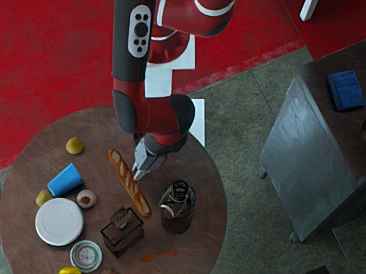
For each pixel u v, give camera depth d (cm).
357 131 185.4
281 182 249.1
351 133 185.4
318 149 200.1
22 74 301.6
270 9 295.9
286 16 294.2
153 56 194.5
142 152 159.6
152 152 154.7
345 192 192.7
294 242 264.2
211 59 293.1
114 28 131.9
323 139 193.3
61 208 173.3
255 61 290.5
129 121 138.1
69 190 177.9
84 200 174.6
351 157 183.8
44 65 301.5
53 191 175.3
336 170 192.8
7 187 182.1
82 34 303.2
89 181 179.9
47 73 300.3
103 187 179.0
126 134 182.1
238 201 276.4
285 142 227.0
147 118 138.4
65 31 304.6
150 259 172.5
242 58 291.6
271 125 283.0
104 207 177.6
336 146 186.1
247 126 284.0
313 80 190.5
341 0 293.2
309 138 203.8
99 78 296.8
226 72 290.7
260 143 281.5
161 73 211.7
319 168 205.4
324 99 188.8
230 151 282.1
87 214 177.6
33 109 296.7
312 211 227.5
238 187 277.9
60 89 297.6
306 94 192.6
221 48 293.9
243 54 292.0
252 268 268.9
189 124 143.3
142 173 167.4
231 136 283.7
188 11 157.1
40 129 293.9
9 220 179.7
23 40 305.8
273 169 252.6
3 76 302.4
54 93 297.5
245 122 284.6
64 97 296.4
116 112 139.6
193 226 173.6
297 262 267.5
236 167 280.1
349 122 186.3
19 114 296.8
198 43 295.7
